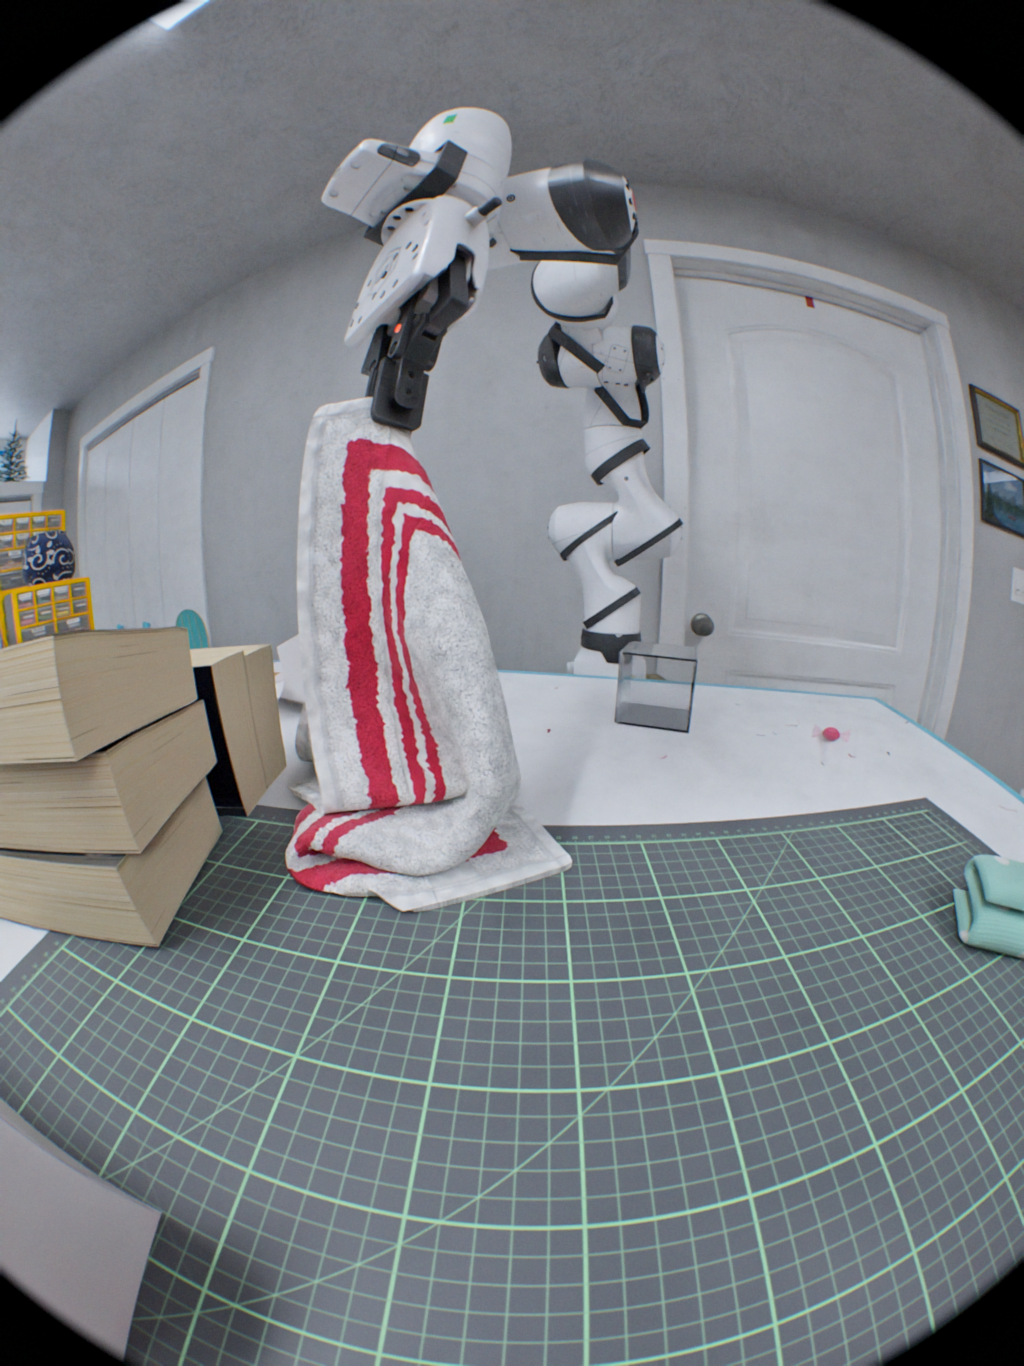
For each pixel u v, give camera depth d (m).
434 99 0.348
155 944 0.138
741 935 0.166
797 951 0.149
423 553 0.209
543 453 1.049
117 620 1.680
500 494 1.108
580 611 1.151
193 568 1.416
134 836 0.135
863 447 0.862
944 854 0.182
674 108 0.317
